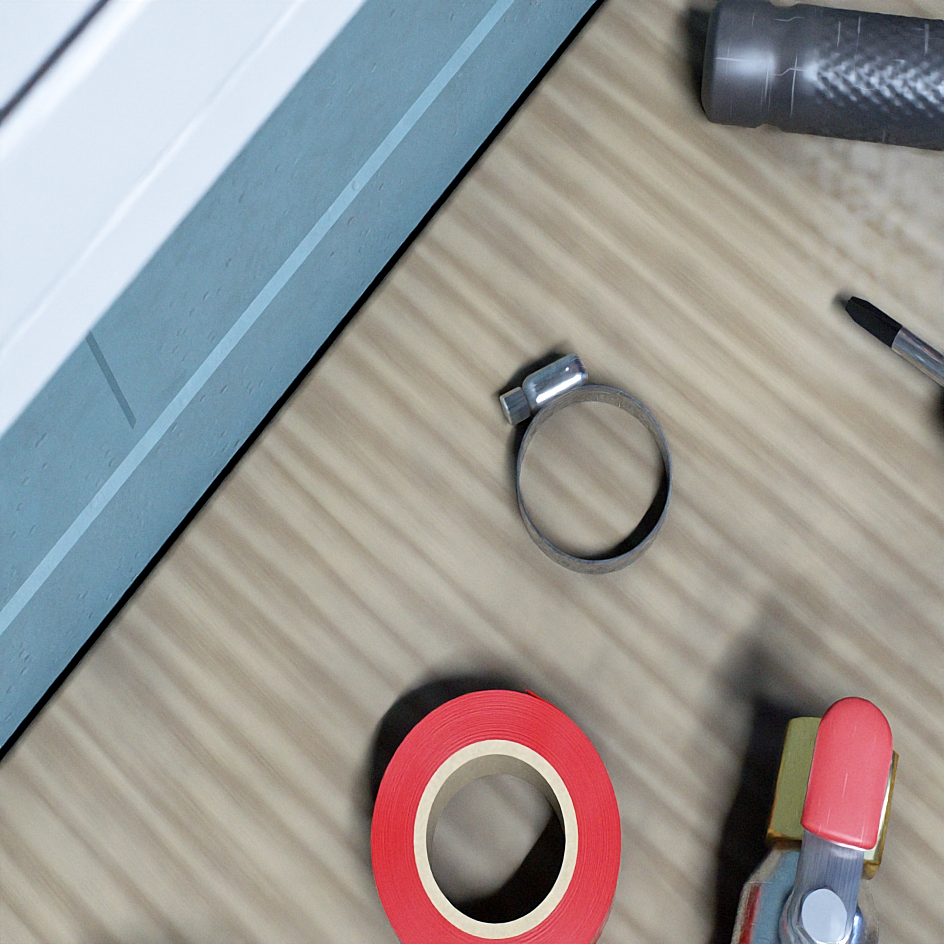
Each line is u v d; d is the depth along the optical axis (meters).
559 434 0.469
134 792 0.445
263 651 0.455
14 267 0.116
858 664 0.444
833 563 0.453
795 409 0.467
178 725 0.450
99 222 0.121
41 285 0.120
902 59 0.462
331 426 0.473
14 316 0.119
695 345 0.474
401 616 0.455
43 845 0.442
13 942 0.435
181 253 0.397
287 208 0.428
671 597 0.453
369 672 0.451
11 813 0.445
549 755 0.422
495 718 0.426
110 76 0.113
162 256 0.391
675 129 0.495
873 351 0.471
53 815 0.445
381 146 0.459
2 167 0.109
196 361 0.438
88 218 0.120
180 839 0.441
